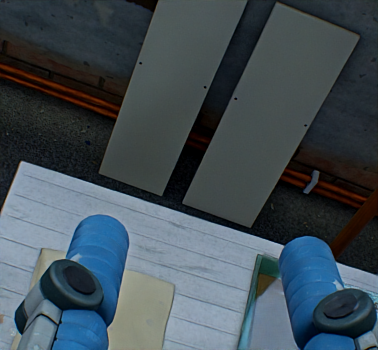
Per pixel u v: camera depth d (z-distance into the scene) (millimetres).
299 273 192
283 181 1711
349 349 161
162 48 1354
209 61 1356
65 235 960
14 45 1546
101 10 1387
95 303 165
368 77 1361
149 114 1460
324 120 1496
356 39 1275
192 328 945
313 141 1562
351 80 1379
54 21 1443
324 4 1241
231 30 1305
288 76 1350
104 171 1581
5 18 1469
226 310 969
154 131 1487
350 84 1389
